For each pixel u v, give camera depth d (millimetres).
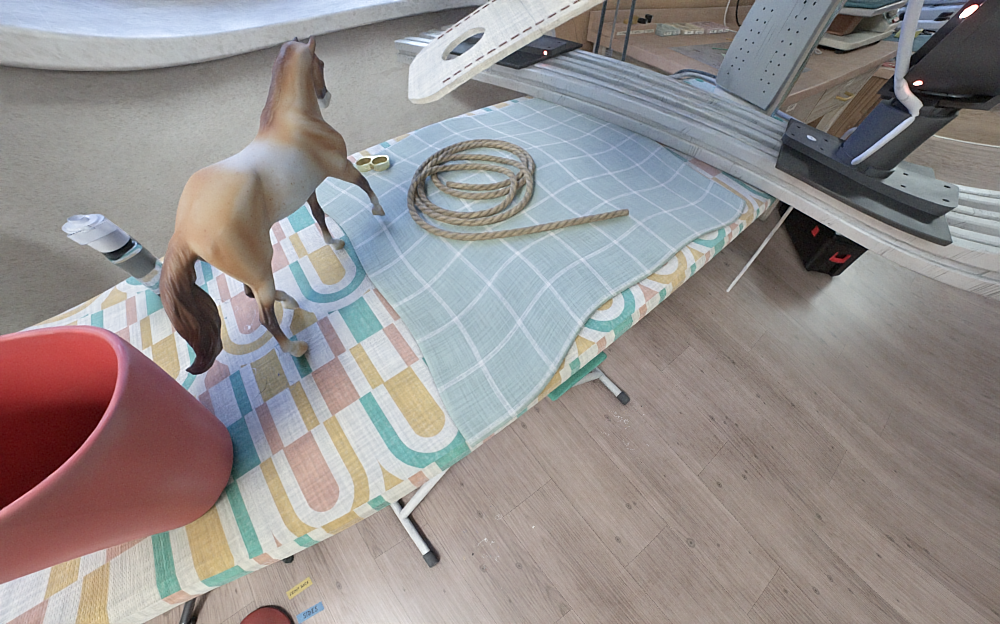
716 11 1021
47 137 411
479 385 228
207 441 164
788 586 840
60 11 395
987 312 1476
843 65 864
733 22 1114
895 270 1634
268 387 221
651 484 1023
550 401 1168
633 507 986
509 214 313
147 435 123
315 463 196
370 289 270
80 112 410
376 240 298
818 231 1456
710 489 1011
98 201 471
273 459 195
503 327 253
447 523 950
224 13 471
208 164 538
